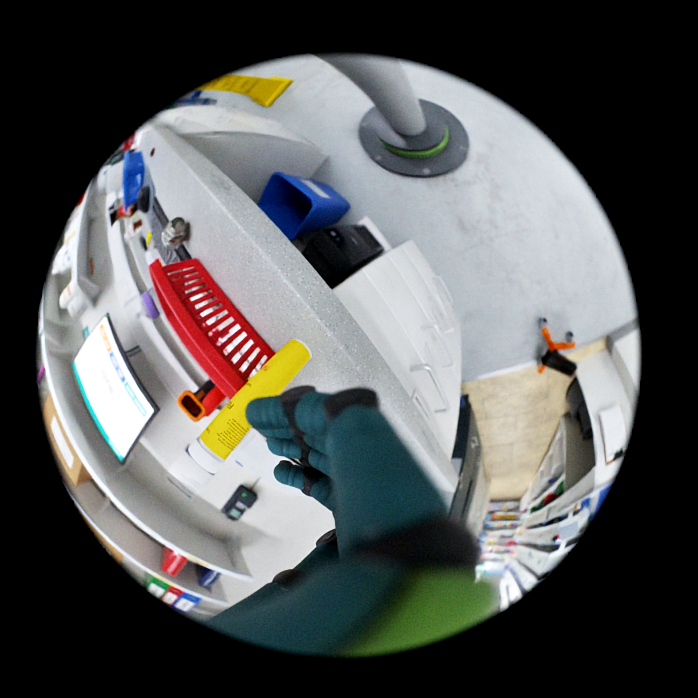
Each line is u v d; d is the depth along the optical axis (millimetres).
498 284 622
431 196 535
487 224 473
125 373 254
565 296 346
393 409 180
